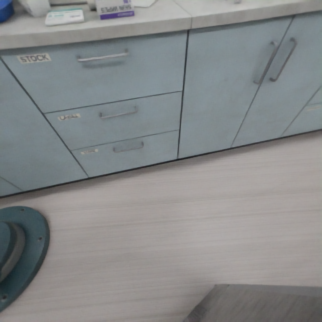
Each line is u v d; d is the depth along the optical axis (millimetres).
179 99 781
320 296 256
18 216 1021
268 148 1331
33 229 971
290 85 871
